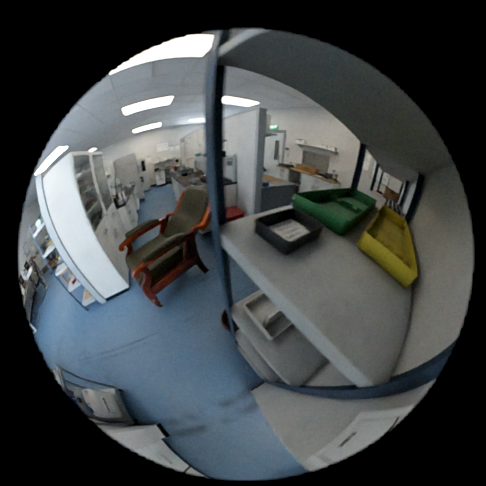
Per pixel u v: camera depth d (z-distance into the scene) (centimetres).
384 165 70.8
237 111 338.0
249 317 52.7
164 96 123.3
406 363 5.7
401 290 16.5
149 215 312.0
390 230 35.2
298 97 165.8
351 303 16.3
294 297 17.6
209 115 13.5
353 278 19.7
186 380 85.0
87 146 137.0
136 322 119.1
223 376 92.6
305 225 30.4
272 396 41.6
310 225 29.3
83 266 87.7
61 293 101.3
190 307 143.4
